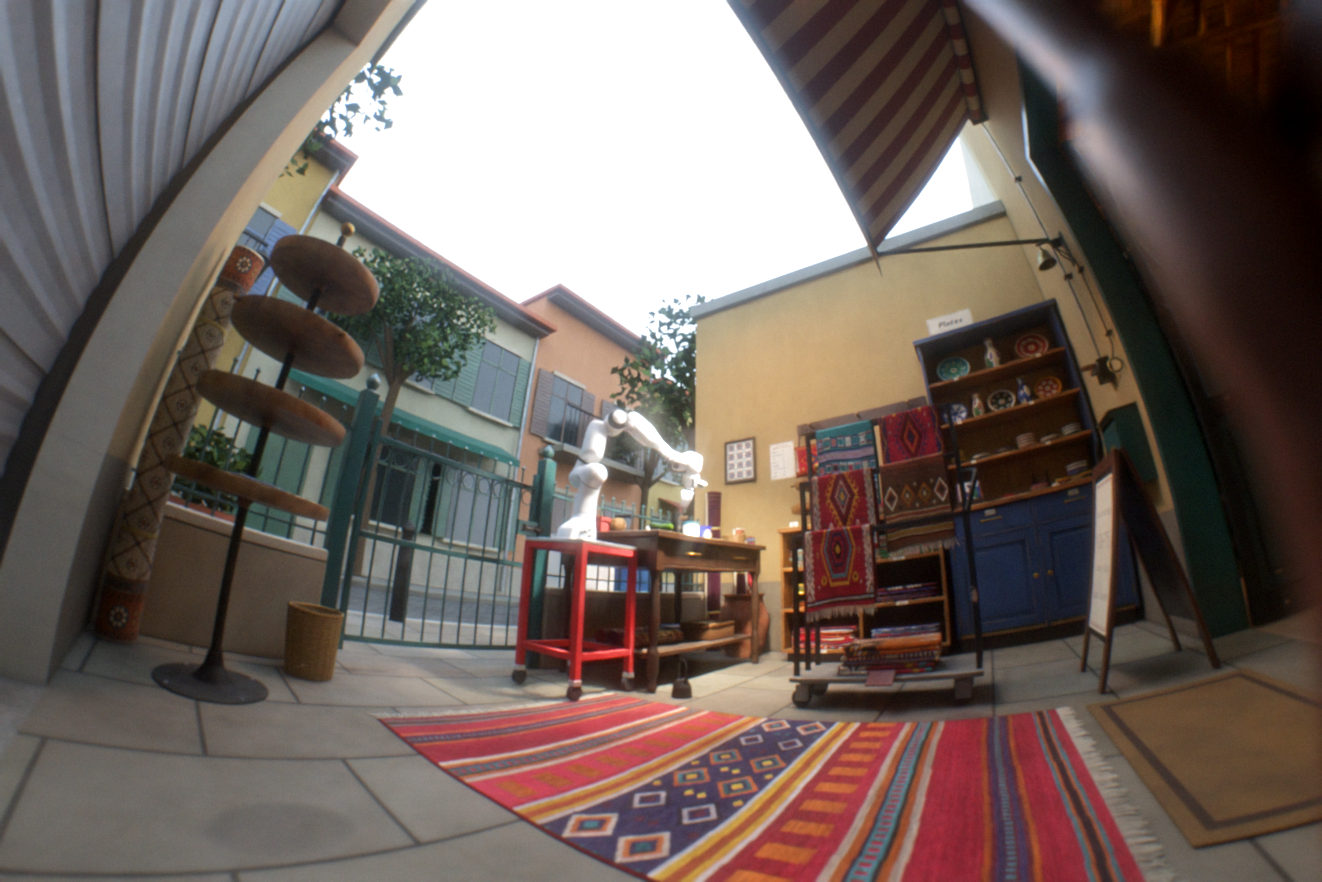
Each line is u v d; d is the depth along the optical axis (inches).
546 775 31.16
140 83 17.18
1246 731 13.64
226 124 39.51
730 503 146.49
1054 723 30.41
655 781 32.04
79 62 10.70
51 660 13.13
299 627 42.51
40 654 12.44
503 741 37.98
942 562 87.59
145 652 26.11
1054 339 105.84
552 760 34.94
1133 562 64.98
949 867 14.58
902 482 69.66
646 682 76.89
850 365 143.84
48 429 18.65
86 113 13.40
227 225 42.94
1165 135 2.14
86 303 24.30
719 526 140.50
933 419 75.67
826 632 95.23
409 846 16.25
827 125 84.93
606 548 76.33
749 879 16.82
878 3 75.36
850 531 66.61
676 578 120.33
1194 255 2.00
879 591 93.56
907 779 27.76
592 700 60.32
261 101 42.28
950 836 17.71
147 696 19.13
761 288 176.51
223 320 48.00
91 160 16.20
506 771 30.58
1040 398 103.37
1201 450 46.23
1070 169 79.00
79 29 9.47
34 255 13.59
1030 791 20.02
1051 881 10.52
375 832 16.54
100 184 18.58
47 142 11.10
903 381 130.97
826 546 67.64
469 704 49.20
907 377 130.72
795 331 161.73
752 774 33.45
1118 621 60.60
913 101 93.91
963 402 116.71
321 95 56.00
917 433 76.46
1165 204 2.21
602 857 19.04
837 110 84.08
